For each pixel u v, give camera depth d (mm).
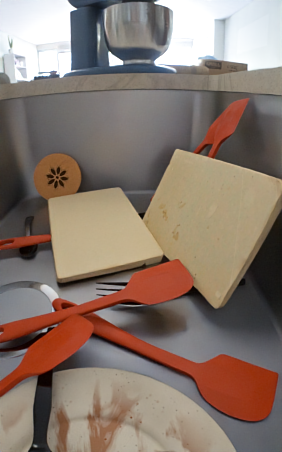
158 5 509
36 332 231
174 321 248
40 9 3712
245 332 231
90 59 657
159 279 257
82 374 177
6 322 238
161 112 476
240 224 244
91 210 417
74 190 506
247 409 160
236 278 231
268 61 3231
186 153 360
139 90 455
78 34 632
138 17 512
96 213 410
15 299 269
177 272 264
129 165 522
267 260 270
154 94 460
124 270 321
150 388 169
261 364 198
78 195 460
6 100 431
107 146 502
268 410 158
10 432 135
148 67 561
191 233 303
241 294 279
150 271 271
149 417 153
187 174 344
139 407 159
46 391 155
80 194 463
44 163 489
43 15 4070
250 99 303
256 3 3223
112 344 223
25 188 519
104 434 146
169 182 376
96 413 157
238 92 341
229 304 266
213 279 253
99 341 226
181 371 194
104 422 154
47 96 450
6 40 4879
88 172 524
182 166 359
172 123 486
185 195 334
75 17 611
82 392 167
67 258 318
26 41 5944
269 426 149
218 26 4710
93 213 410
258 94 280
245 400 166
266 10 2991
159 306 267
